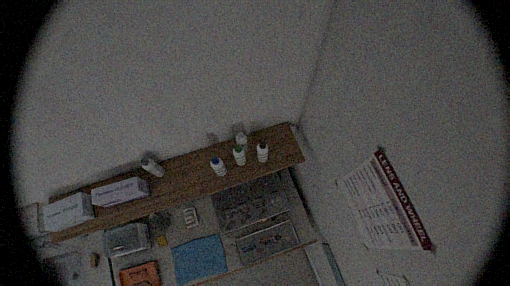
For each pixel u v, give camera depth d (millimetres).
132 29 463
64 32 398
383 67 500
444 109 380
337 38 635
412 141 486
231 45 609
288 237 1460
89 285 1309
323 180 1138
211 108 840
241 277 2141
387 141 572
